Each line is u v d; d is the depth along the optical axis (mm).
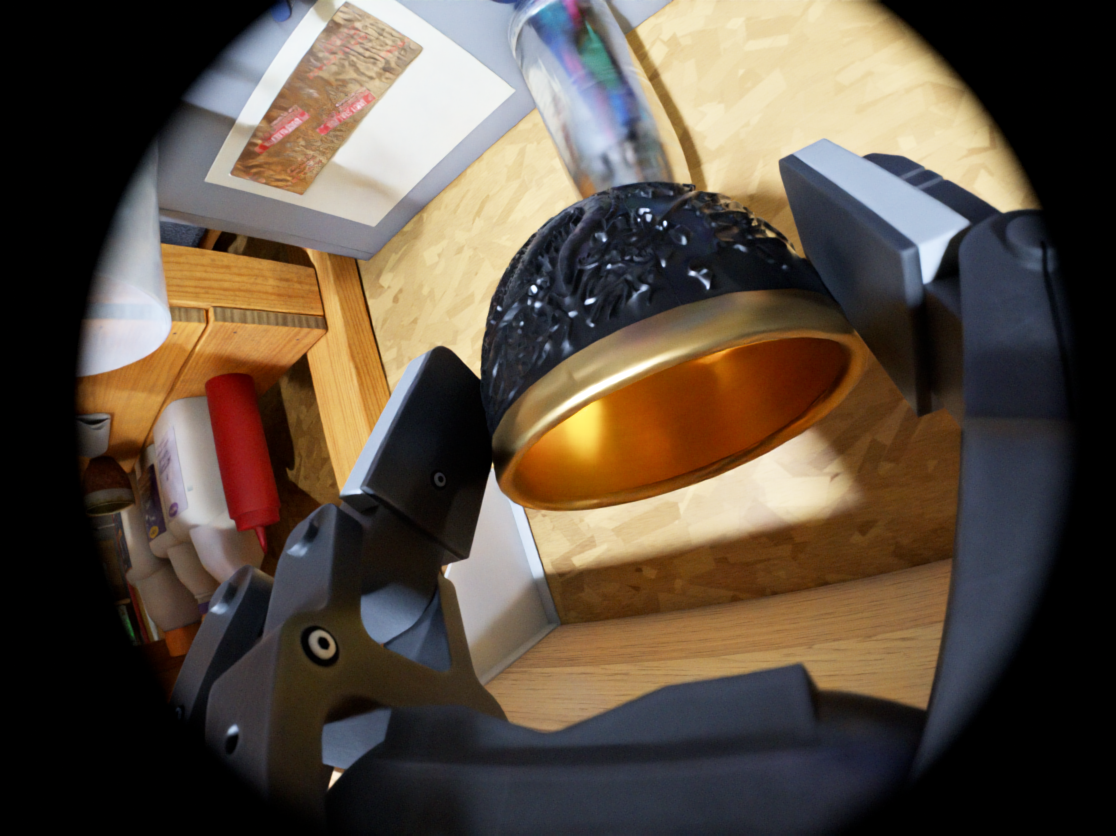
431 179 399
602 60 231
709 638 253
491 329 74
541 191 362
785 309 53
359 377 451
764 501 284
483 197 395
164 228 561
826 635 206
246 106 254
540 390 59
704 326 51
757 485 286
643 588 333
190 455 460
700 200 65
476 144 376
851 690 158
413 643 61
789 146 262
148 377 401
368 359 468
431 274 435
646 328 53
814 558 269
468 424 85
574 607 367
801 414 93
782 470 278
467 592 322
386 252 472
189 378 439
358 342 464
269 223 370
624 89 229
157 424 497
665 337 52
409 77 287
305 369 577
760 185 273
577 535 362
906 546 241
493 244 391
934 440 232
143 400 439
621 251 59
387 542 61
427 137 347
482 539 352
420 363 82
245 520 437
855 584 247
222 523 465
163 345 363
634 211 65
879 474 248
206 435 478
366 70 267
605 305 57
